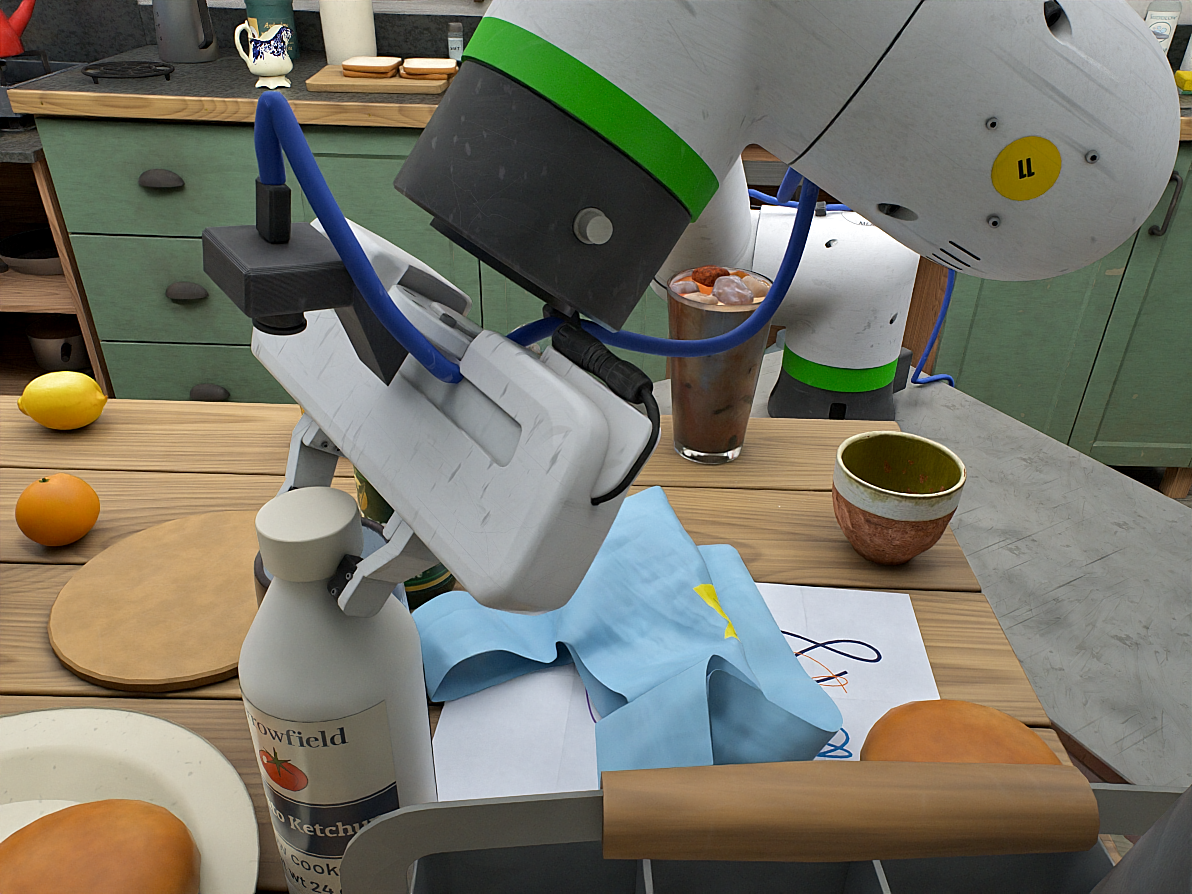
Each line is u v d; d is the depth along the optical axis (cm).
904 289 104.9
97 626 60.2
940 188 32.3
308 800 39.0
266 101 27.5
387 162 194.0
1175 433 221.5
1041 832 25.0
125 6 236.6
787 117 32.8
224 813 47.2
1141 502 102.7
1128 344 210.1
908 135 31.4
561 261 31.3
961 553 70.0
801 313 106.8
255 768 52.1
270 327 30.4
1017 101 30.3
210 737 53.9
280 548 34.8
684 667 53.6
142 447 80.9
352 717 37.1
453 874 38.2
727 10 29.9
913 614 63.8
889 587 66.7
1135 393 216.4
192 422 84.8
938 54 30.0
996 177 31.4
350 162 194.3
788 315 107.6
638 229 32.1
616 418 30.5
